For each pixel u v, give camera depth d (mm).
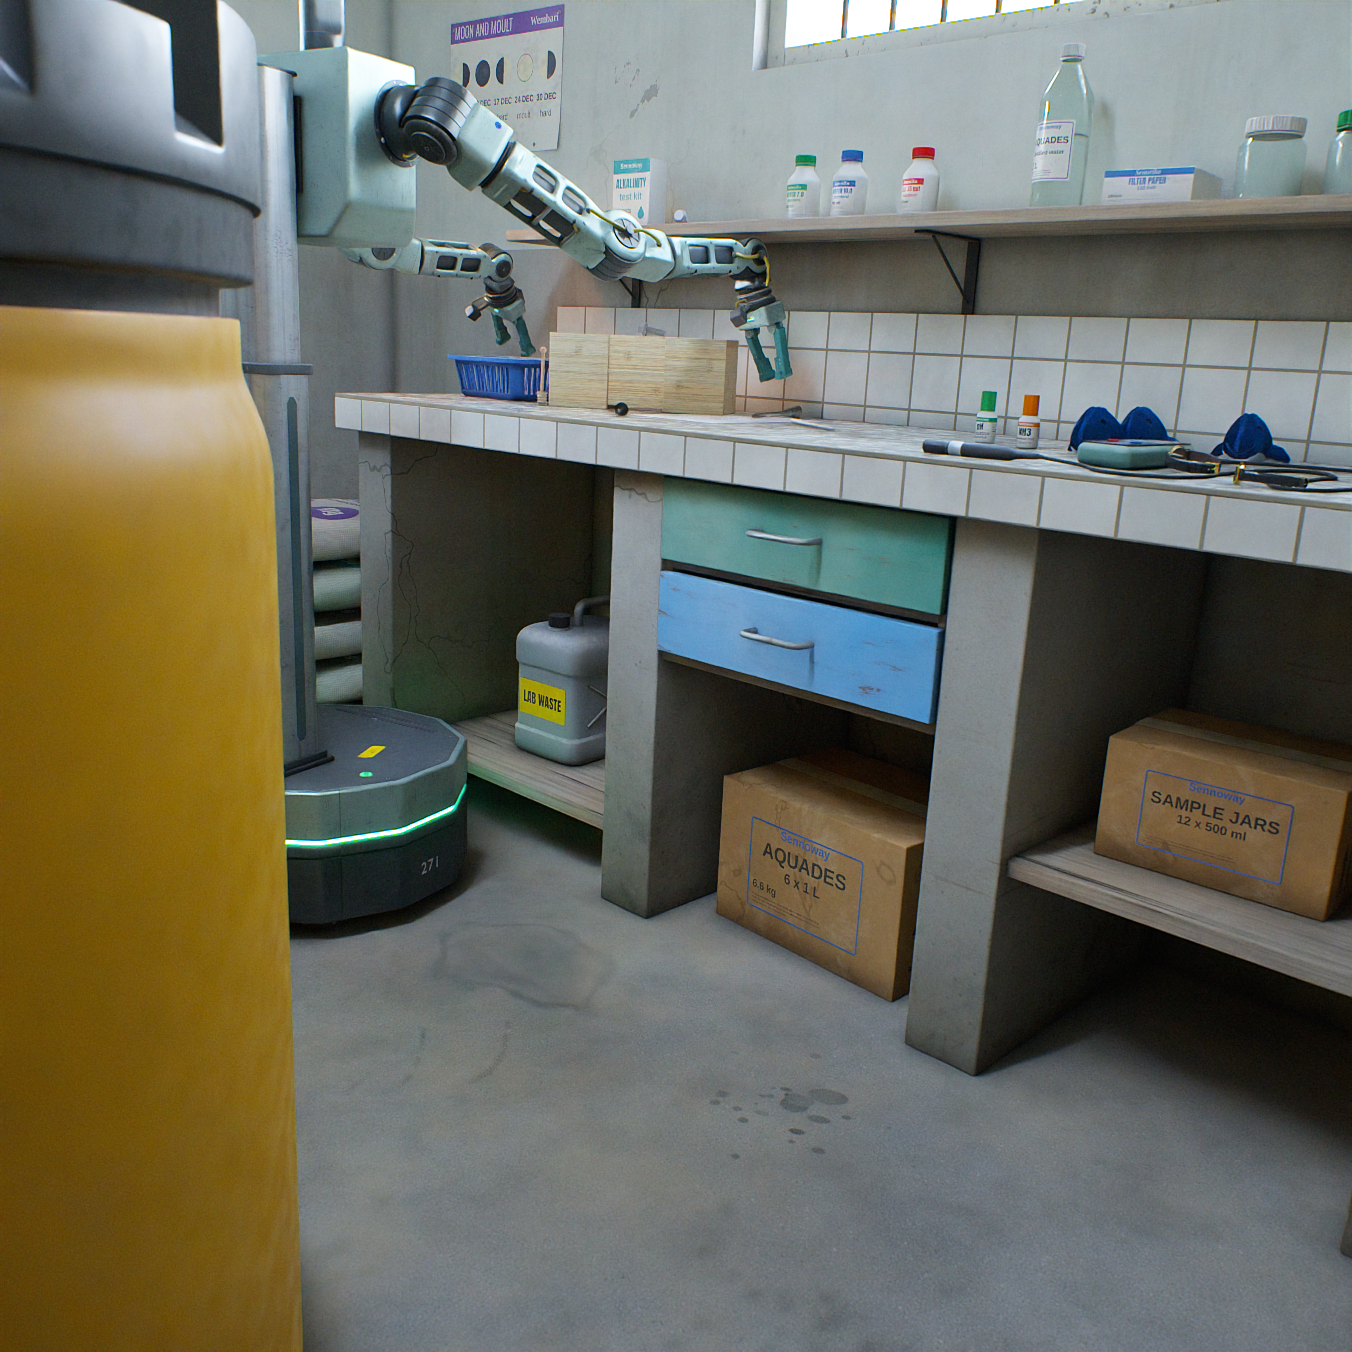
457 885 2333
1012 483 1564
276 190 1908
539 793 2421
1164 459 1628
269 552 1004
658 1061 1791
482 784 2864
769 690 2344
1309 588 1908
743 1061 1801
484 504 2762
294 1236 1169
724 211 2587
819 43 2416
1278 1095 1777
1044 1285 1391
